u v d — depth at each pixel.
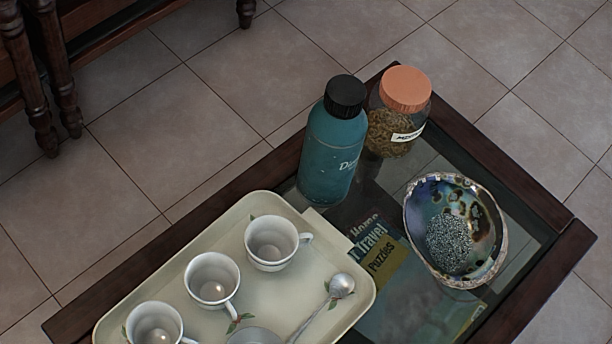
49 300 1.399
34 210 1.503
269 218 0.997
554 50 1.933
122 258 1.470
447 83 1.817
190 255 1.010
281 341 0.920
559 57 1.920
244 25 1.820
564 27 1.991
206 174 1.600
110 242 1.486
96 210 1.522
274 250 1.029
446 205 1.090
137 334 0.925
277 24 1.862
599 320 1.502
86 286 1.426
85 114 1.651
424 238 1.053
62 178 1.553
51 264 1.442
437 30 1.915
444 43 1.892
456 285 0.976
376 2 1.946
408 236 1.009
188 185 1.580
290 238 1.008
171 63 1.757
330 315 0.988
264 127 1.683
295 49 1.822
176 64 1.757
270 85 1.751
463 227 1.079
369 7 1.932
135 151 1.612
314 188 1.035
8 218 1.485
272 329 0.968
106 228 1.502
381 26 1.898
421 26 1.916
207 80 1.740
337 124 0.915
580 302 1.522
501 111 1.789
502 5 2.004
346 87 0.896
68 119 1.528
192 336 0.950
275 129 1.684
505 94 1.821
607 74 1.912
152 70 1.740
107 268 1.453
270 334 0.929
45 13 1.230
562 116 1.805
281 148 1.132
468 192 1.076
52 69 1.369
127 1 1.405
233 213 1.047
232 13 1.867
